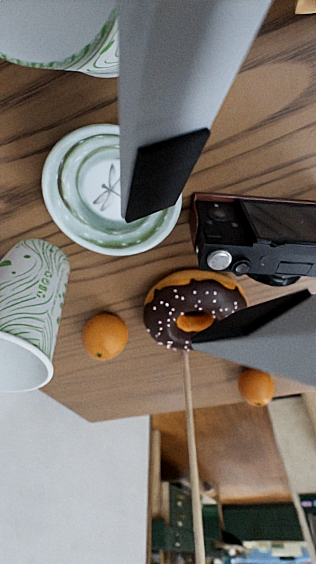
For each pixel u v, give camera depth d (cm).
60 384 43.3
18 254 21.8
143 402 48.0
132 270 26.5
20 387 20.6
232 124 17.7
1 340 22.5
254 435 287.3
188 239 24.0
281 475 413.3
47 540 41.2
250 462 362.7
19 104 16.9
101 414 52.0
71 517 46.6
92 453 56.2
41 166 19.6
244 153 18.9
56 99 16.8
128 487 65.7
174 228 23.2
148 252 25.0
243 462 362.9
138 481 70.9
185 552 264.4
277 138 18.3
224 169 19.7
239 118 17.4
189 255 25.2
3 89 16.4
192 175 20.0
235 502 590.8
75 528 46.9
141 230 21.9
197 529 23.6
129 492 65.5
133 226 21.9
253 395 35.9
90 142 17.2
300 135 18.1
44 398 47.7
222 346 6.1
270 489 488.7
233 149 18.7
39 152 18.9
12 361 21.9
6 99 16.8
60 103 16.9
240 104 16.9
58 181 18.8
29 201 21.5
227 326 6.3
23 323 17.2
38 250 22.7
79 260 25.6
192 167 7.3
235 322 6.3
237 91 16.5
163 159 6.3
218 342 6.2
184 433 283.3
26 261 21.2
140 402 48.0
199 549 22.8
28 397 44.5
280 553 539.2
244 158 19.2
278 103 16.9
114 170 18.9
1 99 16.8
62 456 48.2
